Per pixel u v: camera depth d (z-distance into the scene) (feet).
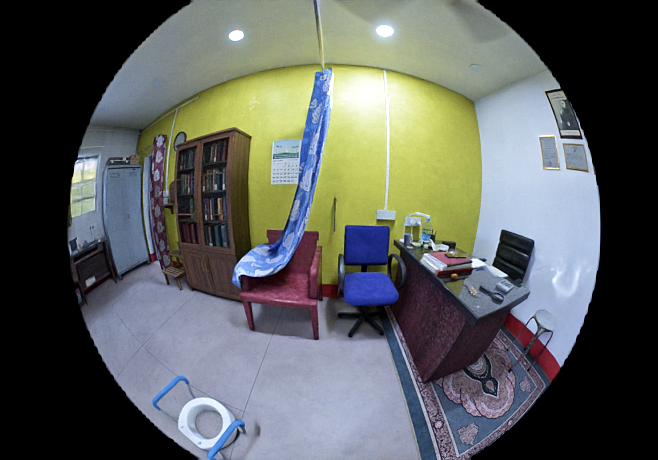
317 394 2.316
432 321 2.813
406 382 2.453
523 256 2.724
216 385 1.857
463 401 1.329
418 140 4.932
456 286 2.394
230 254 4.638
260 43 2.616
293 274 5.209
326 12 1.622
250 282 4.046
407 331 3.843
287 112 4.745
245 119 4.742
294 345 3.737
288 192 5.354
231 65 3.322
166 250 5.497
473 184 5.209
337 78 4.435
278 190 5.337
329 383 2.635
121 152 2.949
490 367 1.851
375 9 1.350
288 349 3.567
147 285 4.083
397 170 5.187
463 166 5.070
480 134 4.645
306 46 3.182
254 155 5.063
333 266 5.904
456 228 5.608
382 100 4.629
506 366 1.507
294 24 2.035
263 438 0.949
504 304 1.542
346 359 3.367
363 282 4.439
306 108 4.725
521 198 3.068
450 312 2.309
